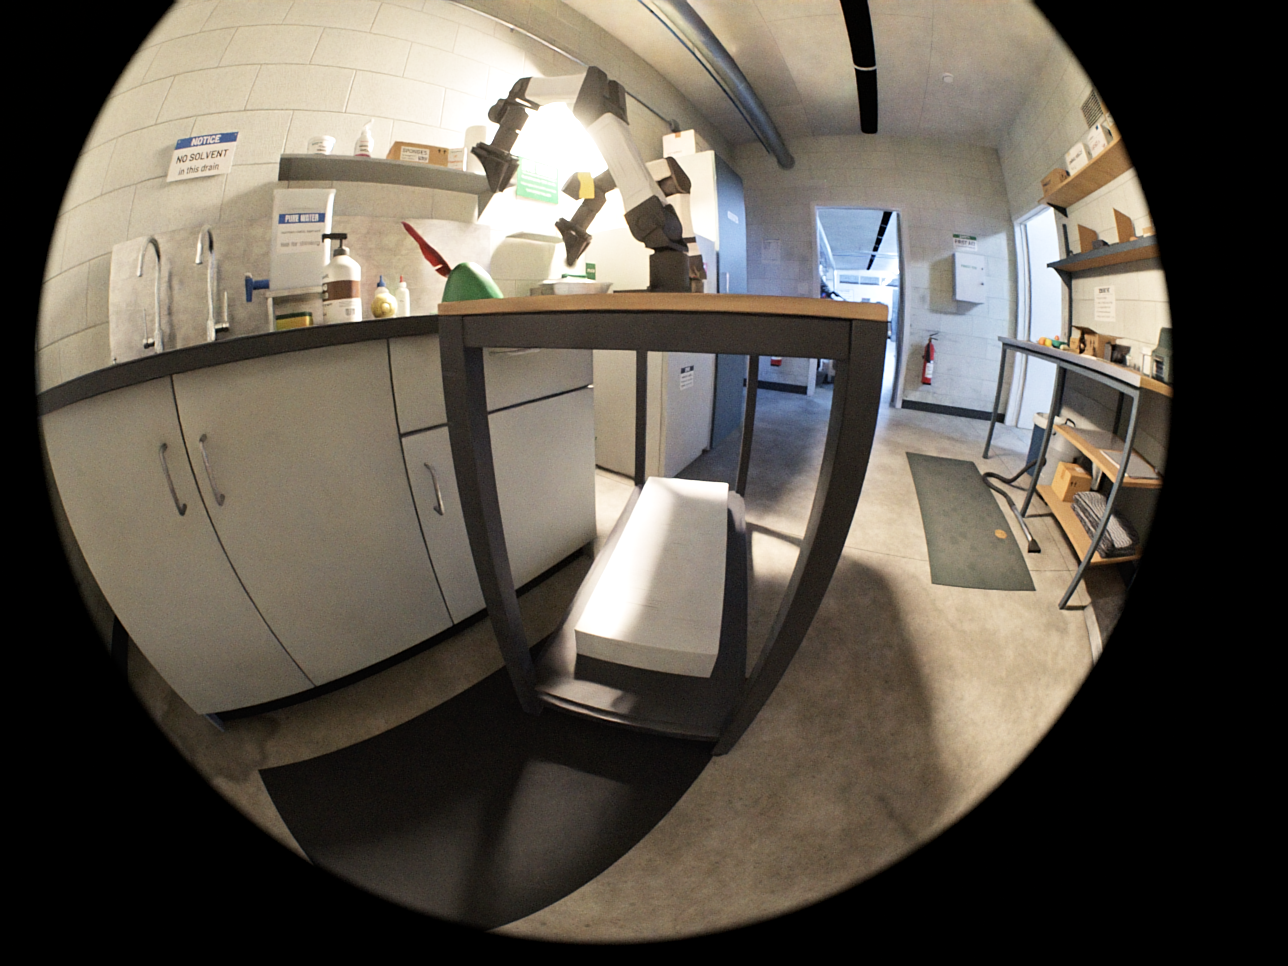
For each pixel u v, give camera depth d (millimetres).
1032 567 483
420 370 655
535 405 911
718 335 301
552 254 1627
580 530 1114
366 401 569
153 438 217
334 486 519
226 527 329
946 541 914
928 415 2493
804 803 226
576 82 525
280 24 370
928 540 968
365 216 926
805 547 325
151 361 203
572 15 1393
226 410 349
